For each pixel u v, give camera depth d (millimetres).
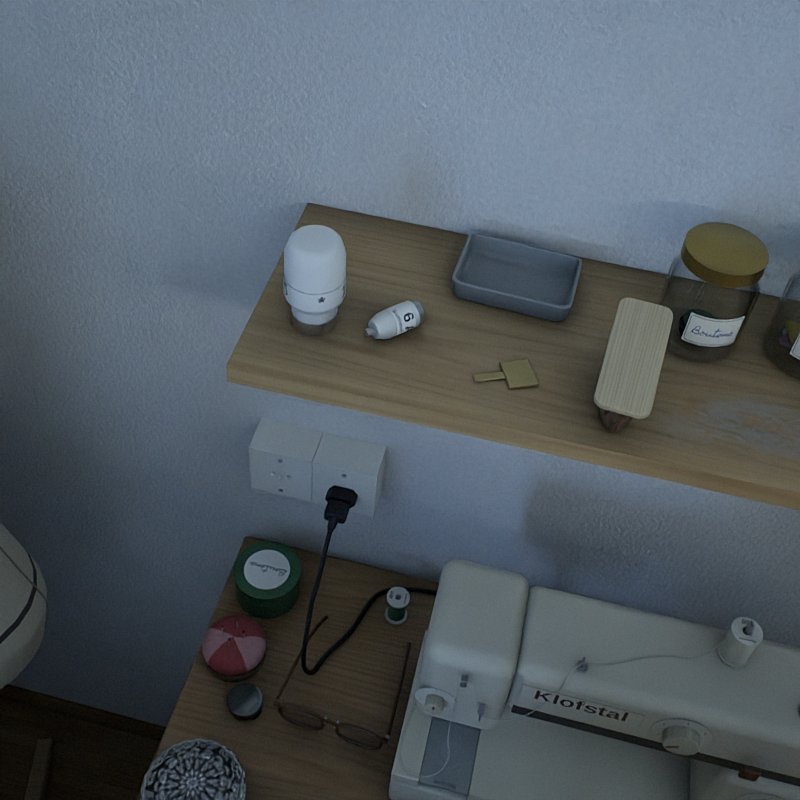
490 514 1155
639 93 752
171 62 831
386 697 1147
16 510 1408
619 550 1144
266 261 962
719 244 740
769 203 790
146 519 1342
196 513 1302
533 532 1159
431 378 754
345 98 816
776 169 768
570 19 725
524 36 742
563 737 1049
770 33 698
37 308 1092
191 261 986
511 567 1218
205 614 1489
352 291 817
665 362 782
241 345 765
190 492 1271
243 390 1105
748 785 905
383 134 831
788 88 722
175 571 1421
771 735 858
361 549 1269
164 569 1424
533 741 1044
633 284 846
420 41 765
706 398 758
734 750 885
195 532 1335
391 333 768
